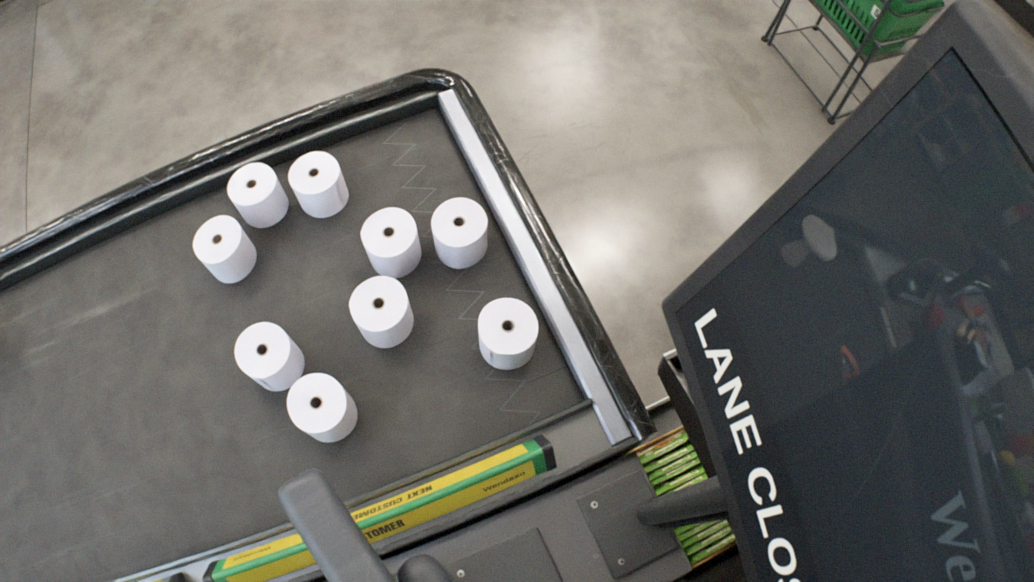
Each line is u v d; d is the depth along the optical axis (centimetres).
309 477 22.8
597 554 62.2
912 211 18.8
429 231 77.4
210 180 77.7
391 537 61.6
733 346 29.7
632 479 64.8
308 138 80.1
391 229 71.4
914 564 18.9
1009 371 15.3
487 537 62.8
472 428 67.6
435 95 83.4
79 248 75.1
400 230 70.9
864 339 21.6
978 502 16.4
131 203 78.2
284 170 80.9
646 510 58.9
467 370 70.3
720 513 46.2
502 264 75.7
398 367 70.3
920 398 19.0
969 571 16.6
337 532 21.9
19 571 57.7
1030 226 14.3
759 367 27.9
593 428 66.7
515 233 75.3
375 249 69.8
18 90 201.0
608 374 68.1
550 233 75.0
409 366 70.3
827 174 22.6
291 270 74.9
